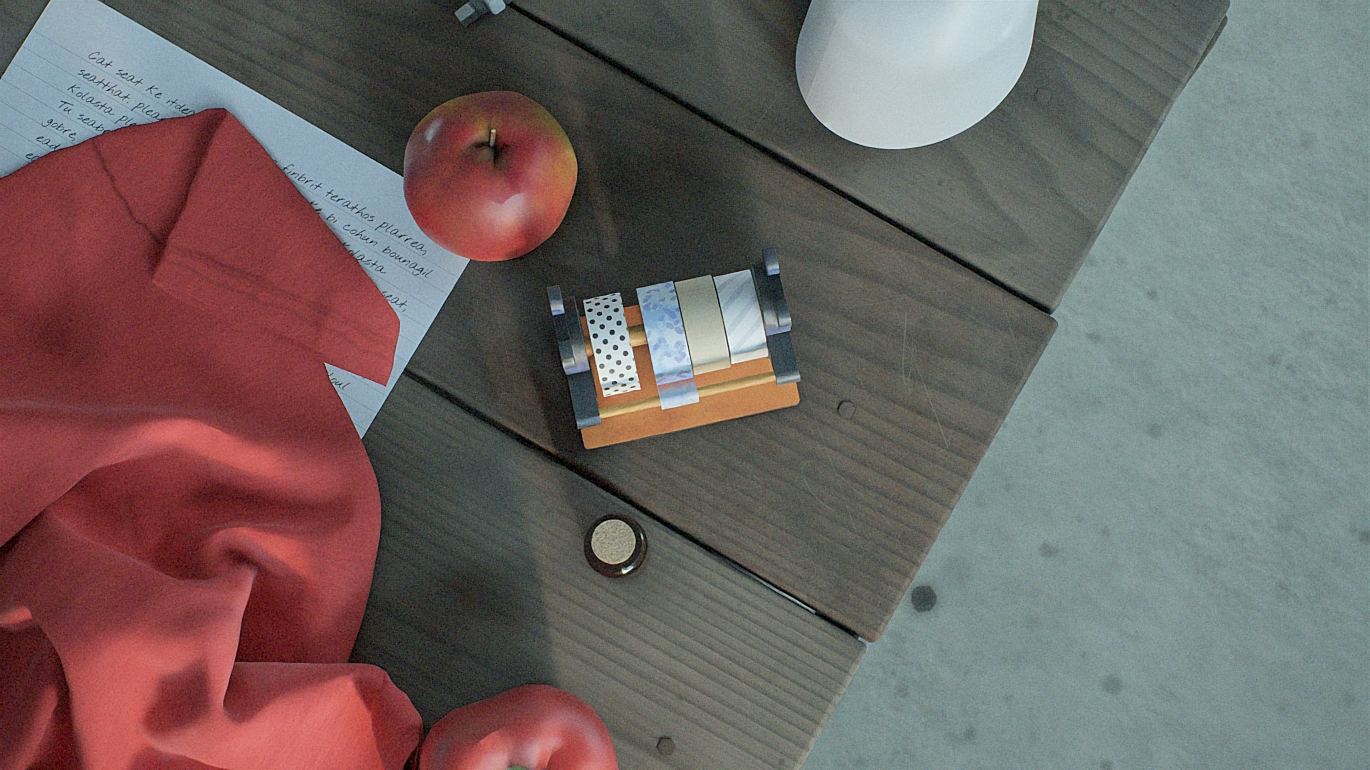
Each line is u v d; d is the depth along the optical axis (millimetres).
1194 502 1703
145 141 1067
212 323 1057
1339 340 1717
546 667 1038
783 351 1013
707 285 1017
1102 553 1699
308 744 1014
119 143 1067
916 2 929
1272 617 1692
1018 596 1696
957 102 998
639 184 1065
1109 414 1712
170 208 1064
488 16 1076
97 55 1076
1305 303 1721
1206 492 1704
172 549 1035
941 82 964
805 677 1035
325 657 1032
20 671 1030
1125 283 1725
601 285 1059
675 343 1010
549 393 1053
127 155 1066
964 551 1701
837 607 1039
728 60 1072
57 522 1020
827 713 1034
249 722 986
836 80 996
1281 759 1679
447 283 1060
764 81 1071
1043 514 1704
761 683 1035
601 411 1011
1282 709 1683
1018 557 1700
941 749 1683
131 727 1014
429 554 1045
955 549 1701
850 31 946
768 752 1031
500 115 1005
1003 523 1703
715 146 1067
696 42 1073
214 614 992
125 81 1074
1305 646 1689
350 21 1077
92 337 1051
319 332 1051
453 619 1041
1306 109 1740
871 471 1047
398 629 1041
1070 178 1063
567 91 1071
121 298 1058
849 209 1062
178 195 1064
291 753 1010
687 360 1014
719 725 1033
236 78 1074
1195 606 1693
